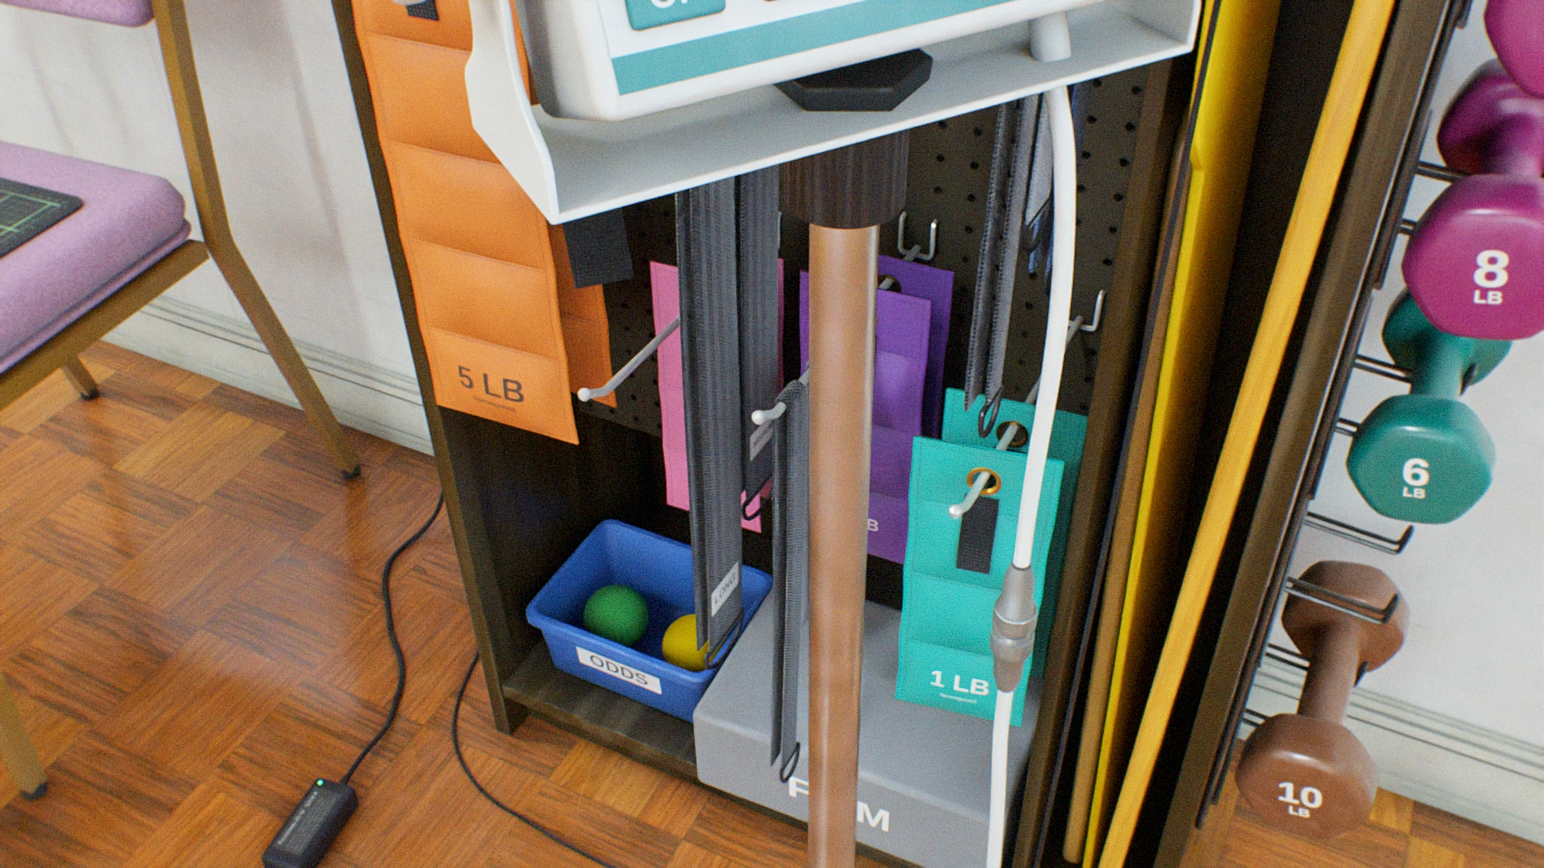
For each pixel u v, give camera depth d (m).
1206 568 0.833
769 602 1.271
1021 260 0.988
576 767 1.345
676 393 1.083
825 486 0.551
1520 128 0.799
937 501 0.870
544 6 0.373
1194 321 0.827
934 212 0.998
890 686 1.191
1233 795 1.310
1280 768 0.962
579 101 0.372
